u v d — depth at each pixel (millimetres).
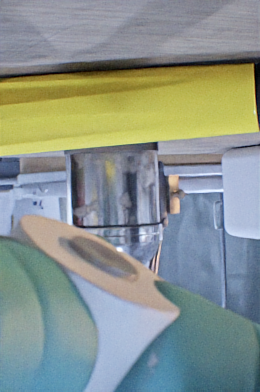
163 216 564
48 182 1121
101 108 212
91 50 189
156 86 210
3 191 3423
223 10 149
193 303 55
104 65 214
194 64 217
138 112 211
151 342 52
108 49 189
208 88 207
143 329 50
